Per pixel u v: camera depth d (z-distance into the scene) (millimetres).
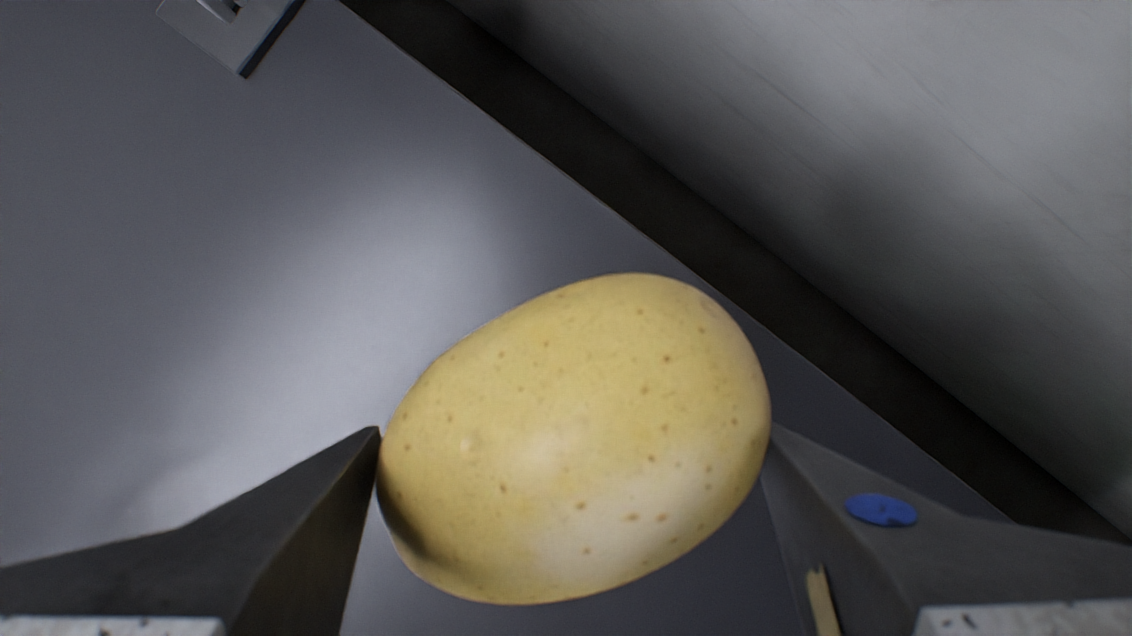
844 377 1282
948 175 613
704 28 683
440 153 378
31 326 377
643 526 103
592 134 1261
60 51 373
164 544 85
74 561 81
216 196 377
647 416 101
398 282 380
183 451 381
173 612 73
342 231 378
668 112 977
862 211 818
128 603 74
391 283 380
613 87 1045
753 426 108
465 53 1252
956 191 628
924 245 781
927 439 1289
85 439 379
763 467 125
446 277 380
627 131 1210
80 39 373
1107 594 72
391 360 381
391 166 378
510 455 103
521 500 102
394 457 115
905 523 87
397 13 1248
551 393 103
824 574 95
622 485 100
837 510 92
